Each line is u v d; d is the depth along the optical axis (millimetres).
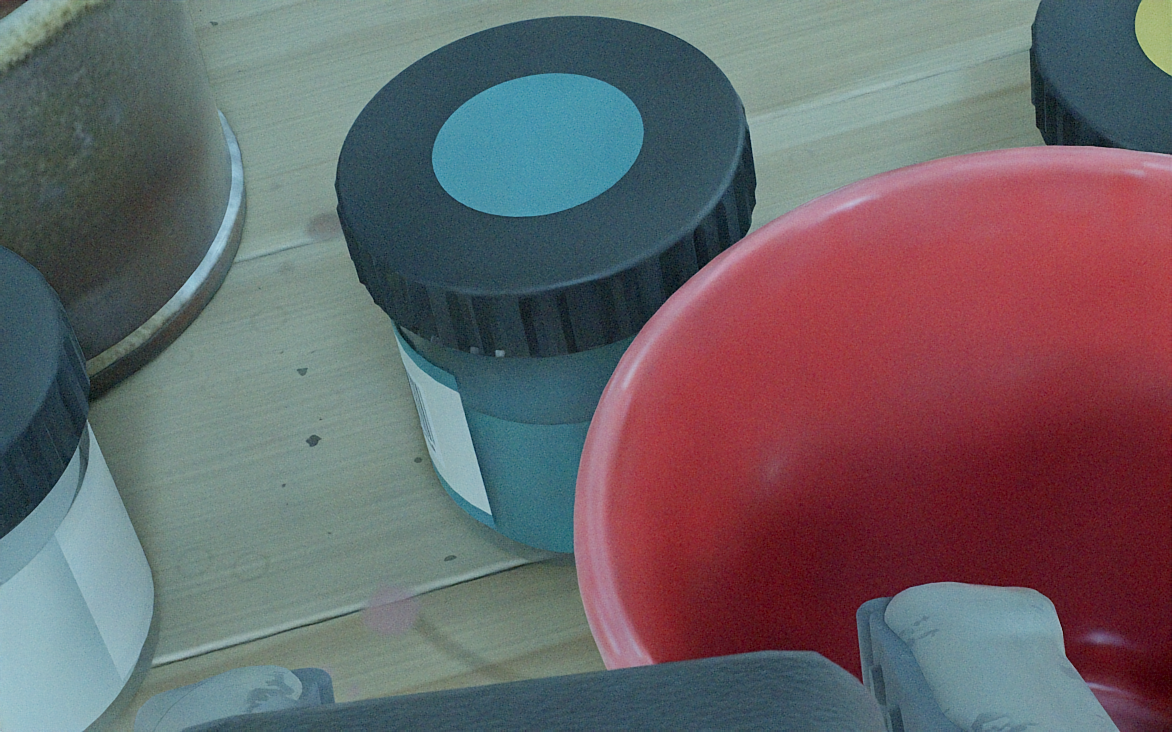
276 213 488
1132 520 356
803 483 343
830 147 477
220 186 474
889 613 175
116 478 446
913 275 334
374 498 434
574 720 74
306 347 461
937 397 346
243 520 435
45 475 370
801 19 504
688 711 74
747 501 336
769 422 334
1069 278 334
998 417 349
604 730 73
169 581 428
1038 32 387
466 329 374
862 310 334
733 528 335
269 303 471
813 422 340
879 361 340
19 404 364
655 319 315
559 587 414
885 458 349
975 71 486
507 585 416
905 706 162
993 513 360
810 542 350
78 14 417
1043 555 364
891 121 480
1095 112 373
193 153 458
